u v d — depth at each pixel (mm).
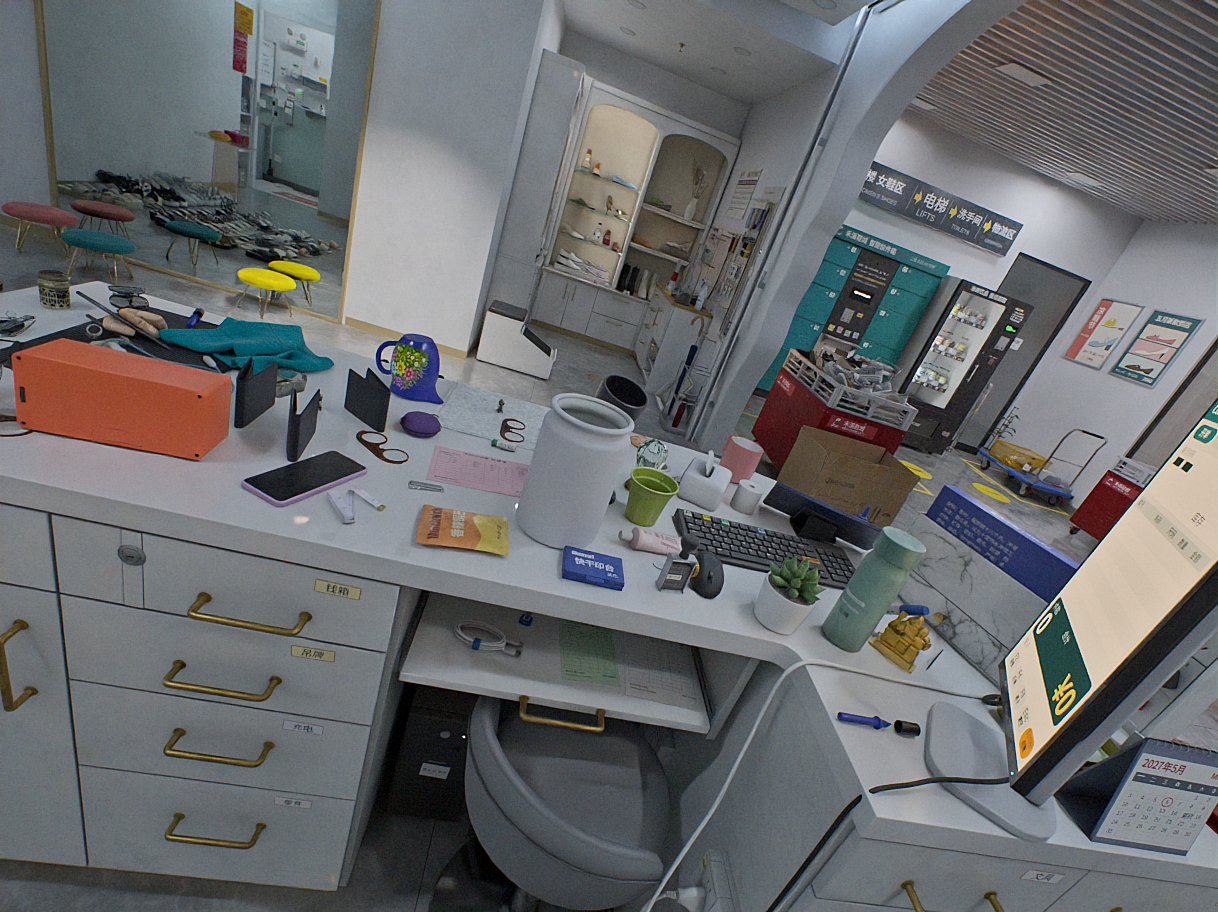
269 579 745
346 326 4038
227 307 3636
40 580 721
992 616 958
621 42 4854
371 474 899
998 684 941
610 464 834
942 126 5612
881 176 5802
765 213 4087
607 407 909
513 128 3595
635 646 1063
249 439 874
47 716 823
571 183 5584
